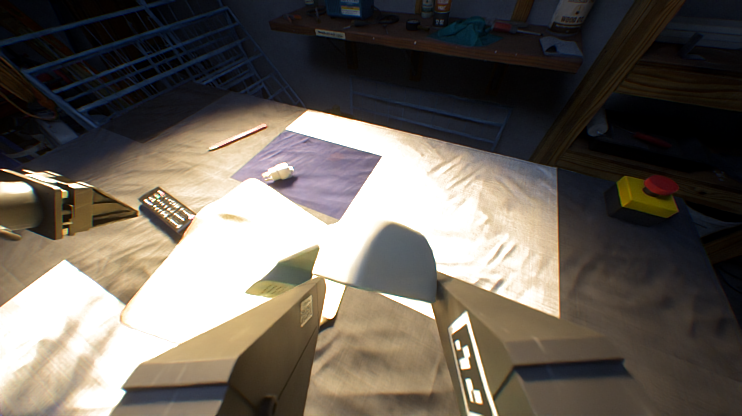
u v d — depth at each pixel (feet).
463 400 0.287
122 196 1.746
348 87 5.501
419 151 1.932
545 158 3.698
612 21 2.906
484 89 4.157
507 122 4.386
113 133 2.281
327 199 1.648
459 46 2.789
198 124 2.321
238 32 5.847
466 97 4.403
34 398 1.012
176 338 1.133
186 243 1.460
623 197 1.392
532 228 1.438
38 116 3.928
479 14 3.447
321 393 0.984
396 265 0.334
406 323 1.137
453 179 1.720
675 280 1.213
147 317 1.198
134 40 4.182
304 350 0.333
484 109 4.409
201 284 1.296
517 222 1.469
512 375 0.173
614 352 0.169
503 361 0.182
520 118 4.228
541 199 1.574
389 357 1.054
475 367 0.238
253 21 5.398
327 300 1.215
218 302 1.231
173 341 1.125
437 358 1.044
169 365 0.180
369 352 1.069
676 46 2.526
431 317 1.149
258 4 5.020
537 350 0.173
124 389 0.170
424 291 0.363
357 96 5.569
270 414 0.209
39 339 1.158
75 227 1.047
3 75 3.190
